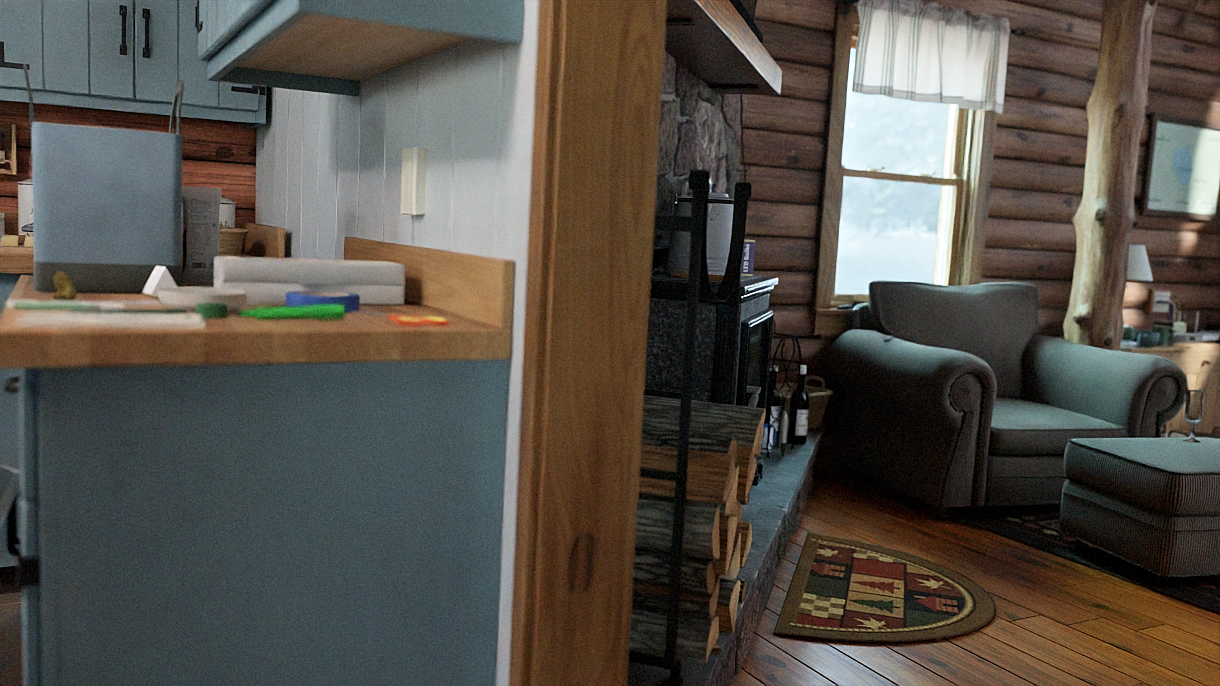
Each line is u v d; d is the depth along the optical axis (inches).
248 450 51.56
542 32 51.86
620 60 53.01
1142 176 220.86
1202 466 126.00
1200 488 123.79
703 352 108.54
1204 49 224.37
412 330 54.53
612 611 57.25
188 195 77.41
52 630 48.29
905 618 112.35
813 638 105.50
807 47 172.43
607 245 54.06
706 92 138.79
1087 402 166.98
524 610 54.81
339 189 92.81
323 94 98.08
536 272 52.79
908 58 179.45
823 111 176.03
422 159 70.57
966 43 183.49
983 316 179.24
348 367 53.47
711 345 108.22
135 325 49.38
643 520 70.77
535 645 55.14
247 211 133.53
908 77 179.60
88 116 122.84
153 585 50.21
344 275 65.92
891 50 175.45
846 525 148.22
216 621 51.90
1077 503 138.77
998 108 190.26
